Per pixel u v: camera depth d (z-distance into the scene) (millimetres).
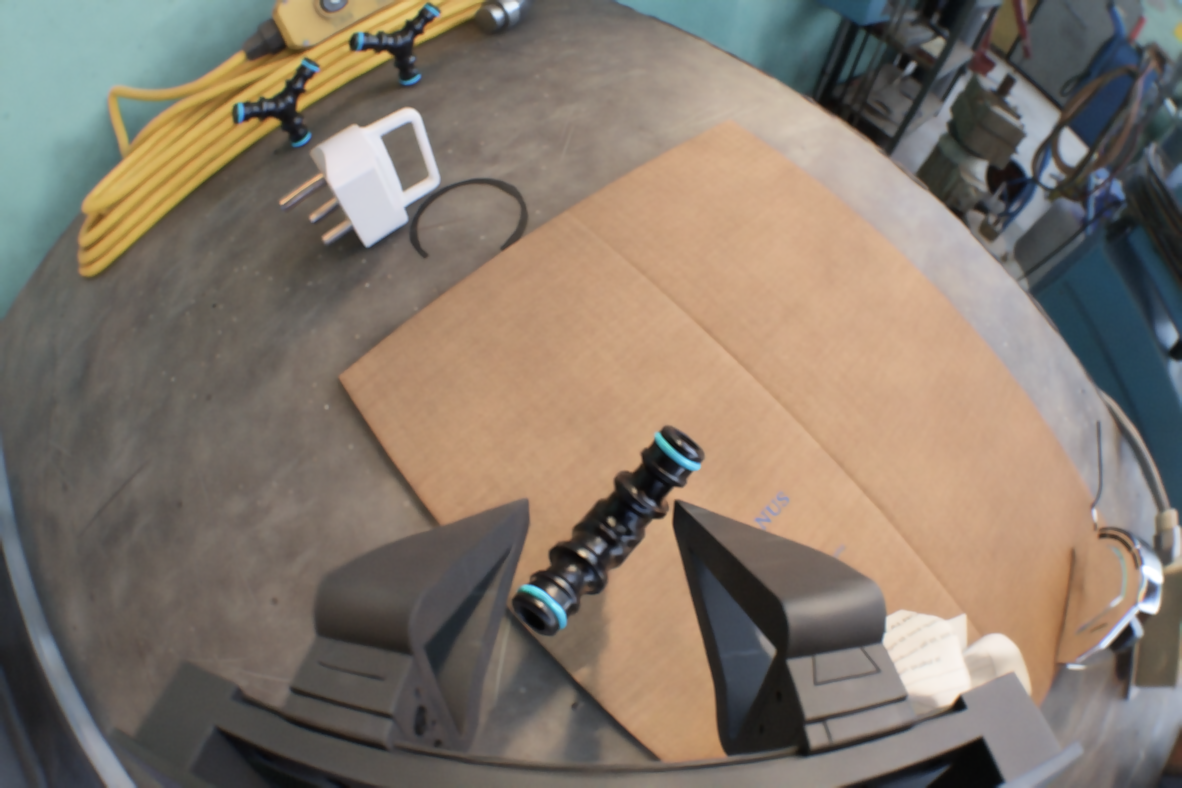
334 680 57
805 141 284
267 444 201
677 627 175
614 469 197
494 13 306
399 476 198
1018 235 1551
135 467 192
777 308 227
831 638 63
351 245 244
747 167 264
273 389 212
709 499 193
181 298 233
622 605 178
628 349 217
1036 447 202
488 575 116
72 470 186
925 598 175
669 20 813
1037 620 165
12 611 103
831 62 1413
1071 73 1964
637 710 162
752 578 79
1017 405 211
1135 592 111
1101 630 126
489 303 224
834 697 55
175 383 212
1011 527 185
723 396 210
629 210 247
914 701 120
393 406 205
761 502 193
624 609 177
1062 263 744
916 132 1758
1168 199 272
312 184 194
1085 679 147
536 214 251
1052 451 201
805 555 85
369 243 234
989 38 1926
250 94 258
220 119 253
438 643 97
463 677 90
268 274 238
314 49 272
